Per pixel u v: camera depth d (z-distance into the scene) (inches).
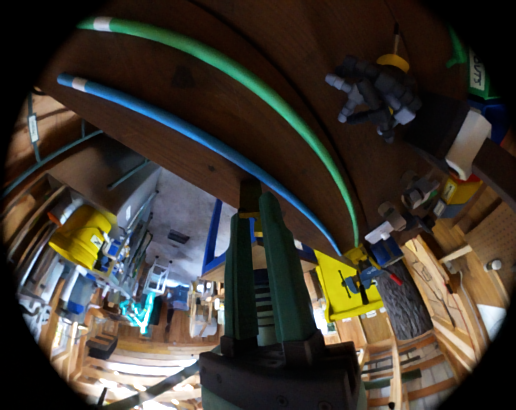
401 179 5.99
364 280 18.90
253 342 2.22
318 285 116.14
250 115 3.57
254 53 2.24
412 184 5.25
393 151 4.73
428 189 4.27
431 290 31.54
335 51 2.11
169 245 69.83
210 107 3.19
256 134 4.04
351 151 4.74
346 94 3.11
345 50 2.03
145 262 84.07
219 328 202.65
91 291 19.41
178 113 3.09
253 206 4.15
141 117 2.80
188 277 117.69
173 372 48.52
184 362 69.34
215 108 3.25
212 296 63.63
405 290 17.56
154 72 1.99
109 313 47.33
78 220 10.81
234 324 2.24
